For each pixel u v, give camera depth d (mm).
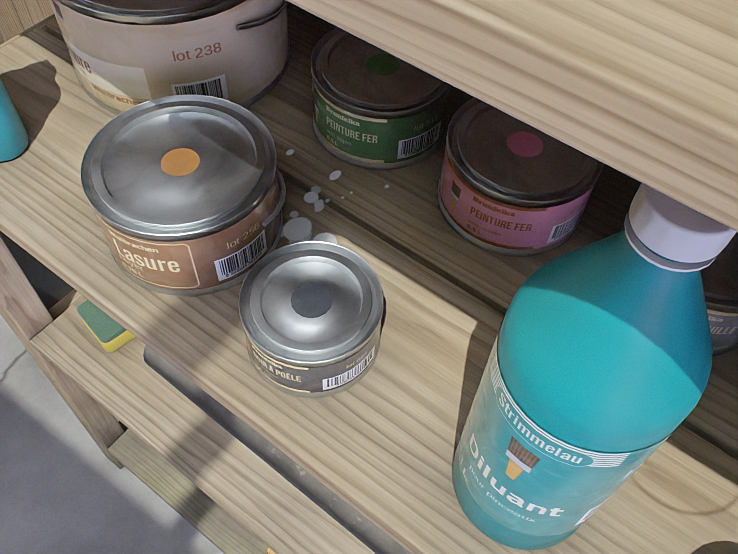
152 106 506
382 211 549
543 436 289
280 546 750
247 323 436
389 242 541
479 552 407
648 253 227
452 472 426
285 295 449
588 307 252
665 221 212
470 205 507
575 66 131
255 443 709
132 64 545
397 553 647
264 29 572
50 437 1285
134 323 485
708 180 129
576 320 256
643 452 286
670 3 141
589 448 280
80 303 912
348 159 573
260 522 764
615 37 134
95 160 475
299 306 444
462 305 502
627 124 132
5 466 1253
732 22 138
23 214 536
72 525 1199
